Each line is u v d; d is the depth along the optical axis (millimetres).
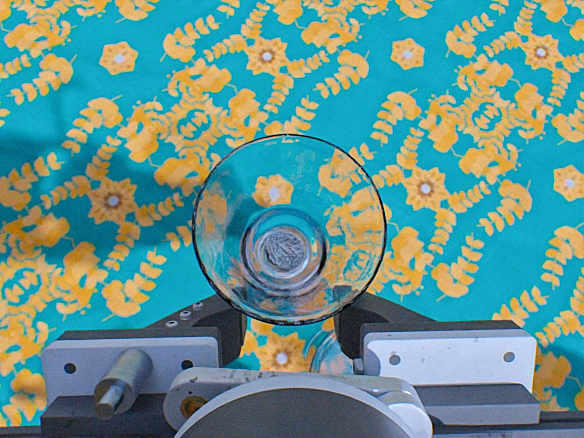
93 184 332
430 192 348
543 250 343
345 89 366
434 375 106
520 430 98
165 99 353
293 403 72
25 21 361
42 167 333
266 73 364
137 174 336
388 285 328
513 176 356
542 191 355
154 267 320
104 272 317
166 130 346
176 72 359
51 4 367
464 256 337
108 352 103
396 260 333
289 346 313
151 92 353
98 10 368
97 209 328
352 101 363
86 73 354
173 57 362
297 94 362
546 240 345
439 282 331
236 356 161
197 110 352
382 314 145
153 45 364
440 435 98
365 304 156
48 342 303
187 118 350
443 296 329
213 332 110
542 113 372
